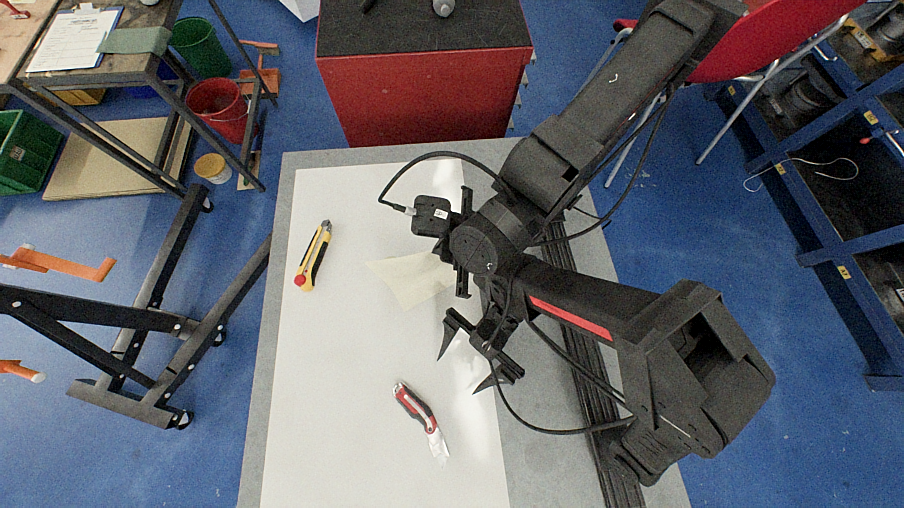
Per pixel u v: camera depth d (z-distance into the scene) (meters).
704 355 0.256
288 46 2.128
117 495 1.164
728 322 0.241
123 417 1.262
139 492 1.168
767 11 0.921
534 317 0.424
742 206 1.672
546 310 0.376
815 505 1.172
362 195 0.753
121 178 1.670
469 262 0.322
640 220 1.633
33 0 1.111
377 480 0.534
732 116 1.527
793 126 1.599
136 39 1.032
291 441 0.555
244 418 1.265
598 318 0.285
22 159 1.611
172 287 1.472
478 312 0.647
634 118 0.423
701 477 1.202
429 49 0.739
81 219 1.605
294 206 0.740
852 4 0.951
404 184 0.766
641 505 0.506
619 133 0.445
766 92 1.702
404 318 0.641
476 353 0.616
